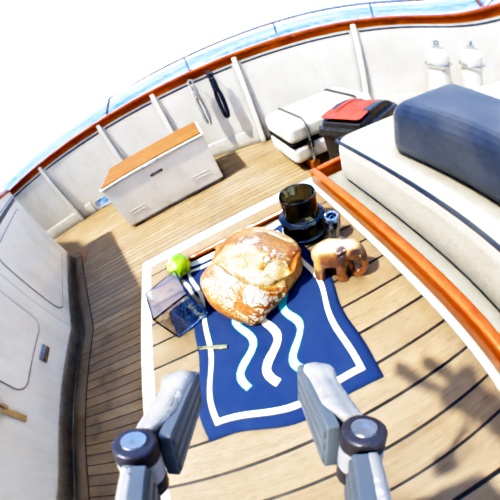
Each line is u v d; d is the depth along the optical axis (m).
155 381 0.425
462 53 1.353
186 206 2.104
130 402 1.049
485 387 0.242
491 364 0.259
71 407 1.087
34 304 1.197
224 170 2.325
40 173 2.384
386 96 2.011
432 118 0.314
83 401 1.121
